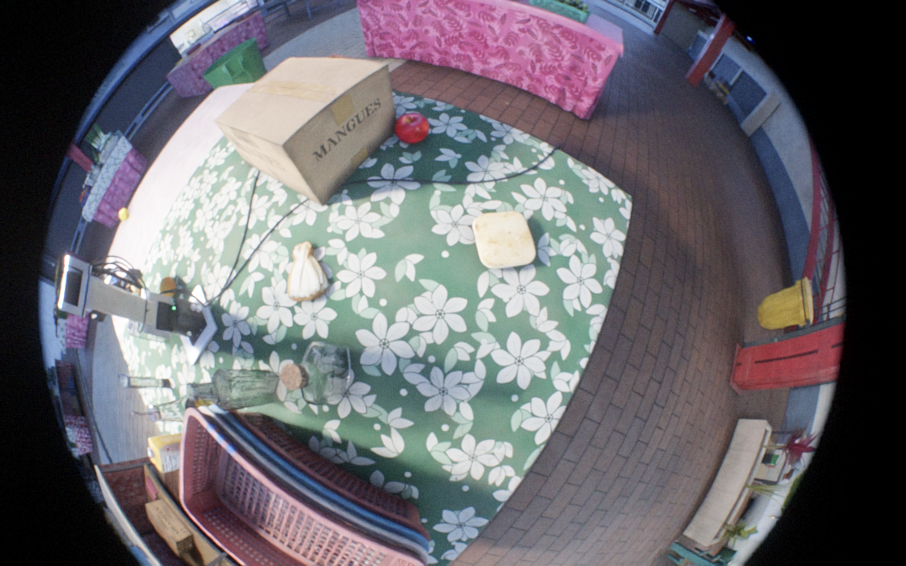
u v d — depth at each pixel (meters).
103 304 0.154
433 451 0.445
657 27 3.865
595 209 0.555
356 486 0.383
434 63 1.716
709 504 0.821
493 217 0.509
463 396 0.469
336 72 0.381
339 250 0.525
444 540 0.396
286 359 0.477
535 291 0.510
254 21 1.551
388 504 0.366
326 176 0.492
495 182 0.562
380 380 0.473
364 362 0.479
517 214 0.511
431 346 0.488
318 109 0.350
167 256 0.527
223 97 0.726
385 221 0.538
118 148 0.907
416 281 0.512
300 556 0.291
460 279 0.514
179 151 0.650
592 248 0.533
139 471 0.712
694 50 3.911
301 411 0.455
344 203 0.548
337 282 0.511
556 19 0.868
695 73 2.130
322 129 0.390
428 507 0.417
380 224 0.536
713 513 0.691
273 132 0.341
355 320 0.496
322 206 0.545
